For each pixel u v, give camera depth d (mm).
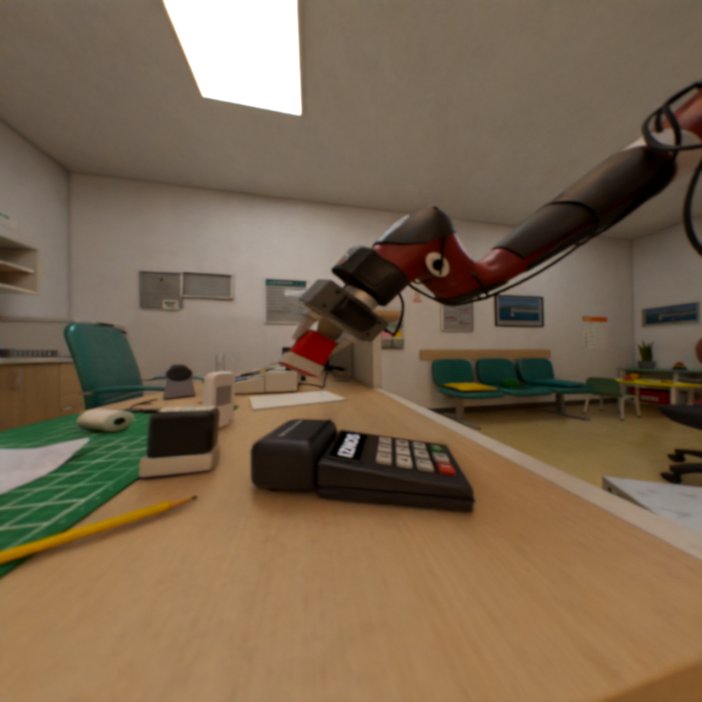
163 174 1972
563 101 1426
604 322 3079
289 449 181
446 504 162
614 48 1180
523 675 80
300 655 85
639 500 368
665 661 83
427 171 1963
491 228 2749
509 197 2298
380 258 292
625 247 3173
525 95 1391
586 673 80
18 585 113
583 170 1966
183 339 2089
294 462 179
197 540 139
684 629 92
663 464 1376
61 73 1265
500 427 2093
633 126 1588
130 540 140
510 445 1680
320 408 483
